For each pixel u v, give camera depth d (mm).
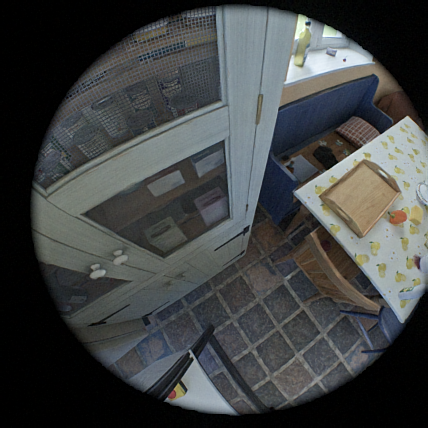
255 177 494
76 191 213
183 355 593
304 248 858
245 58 208
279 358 1222
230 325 1328
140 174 260
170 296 1119
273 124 353
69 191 206
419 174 1029
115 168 226
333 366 1178
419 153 1116
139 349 1234
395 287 738
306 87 1031
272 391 1116
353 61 1076
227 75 216
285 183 1183
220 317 1353
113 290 540
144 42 159
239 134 319
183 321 1337
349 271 1071
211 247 780
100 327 790
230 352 1245
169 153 263
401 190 970
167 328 1311
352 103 1501
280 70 253
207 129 269
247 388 972
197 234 634
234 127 298
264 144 392
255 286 1454
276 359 1220
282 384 1137
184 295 1417
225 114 266
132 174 251
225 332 1306
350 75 1169
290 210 1607
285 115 1079
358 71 1177
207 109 245
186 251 636
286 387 1126
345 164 1046
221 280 1475
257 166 451
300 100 1064
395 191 957
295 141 1460
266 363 1209
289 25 194
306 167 1405
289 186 1161
